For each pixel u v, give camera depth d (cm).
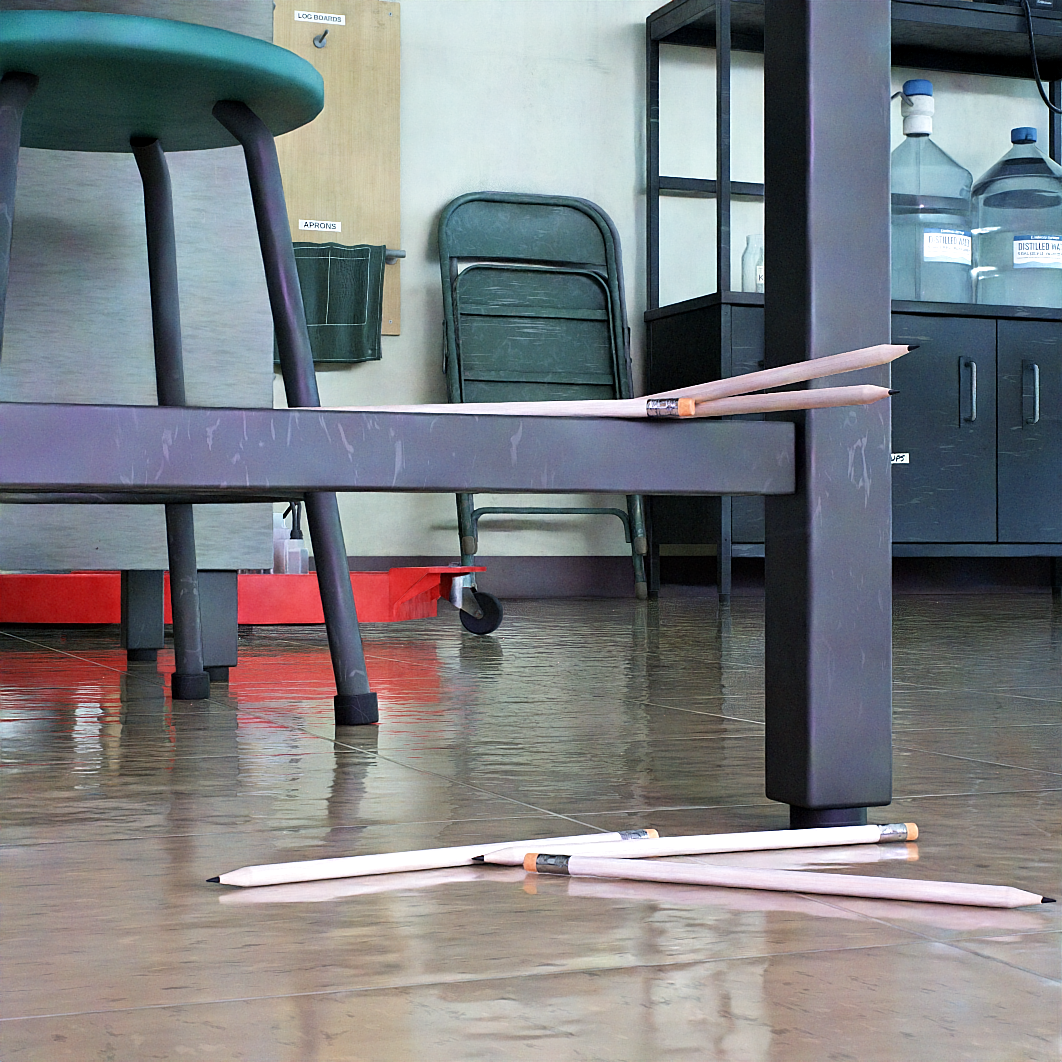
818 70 81.2
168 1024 49.6
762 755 114.2
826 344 81.2
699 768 107.4
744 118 503.3
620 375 472.9
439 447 76.0
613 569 488.5
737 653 226.0
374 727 132.3
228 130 137.3
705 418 458.4
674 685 172.9
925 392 470.0
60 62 126.1
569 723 135.2
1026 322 480.5
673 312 472.2
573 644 247.6
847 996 52.7
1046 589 534.2
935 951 58.6
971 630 289.9
